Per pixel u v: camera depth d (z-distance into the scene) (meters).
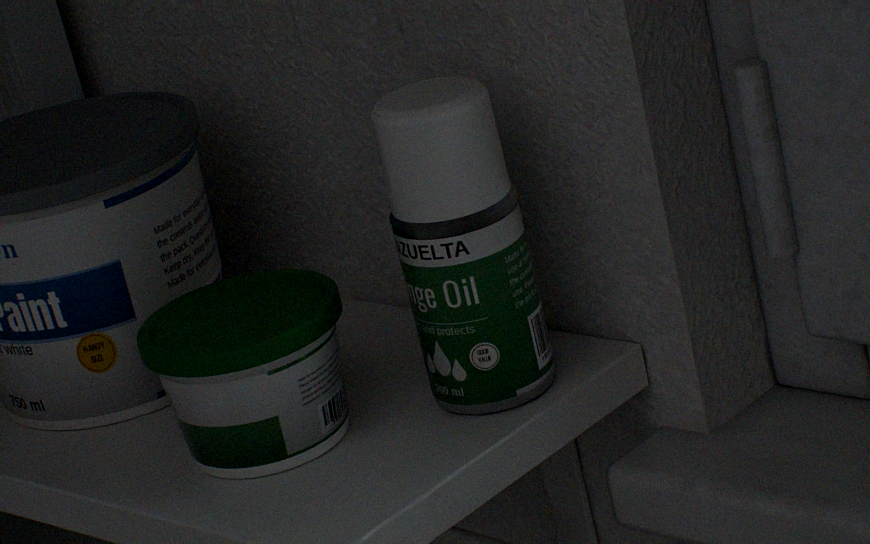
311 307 0.935
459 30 0.975
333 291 0.941
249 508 0.913
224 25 1.081
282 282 0.969
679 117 0.939
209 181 1.140
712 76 0.951
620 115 0.932
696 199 0.952
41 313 0.999
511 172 0.990
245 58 1.081
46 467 0.995
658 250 0.949
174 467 0.965
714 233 0.963
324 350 0.932
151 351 0.924
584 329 0.999
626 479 0.960
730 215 0.970
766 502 0.912
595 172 0.955
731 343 0.979
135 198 0.991
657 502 0.952
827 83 0.885
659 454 0.967
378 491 0.901
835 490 0.906
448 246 0.914
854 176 0.895
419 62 1.000
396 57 1.009
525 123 0.971
